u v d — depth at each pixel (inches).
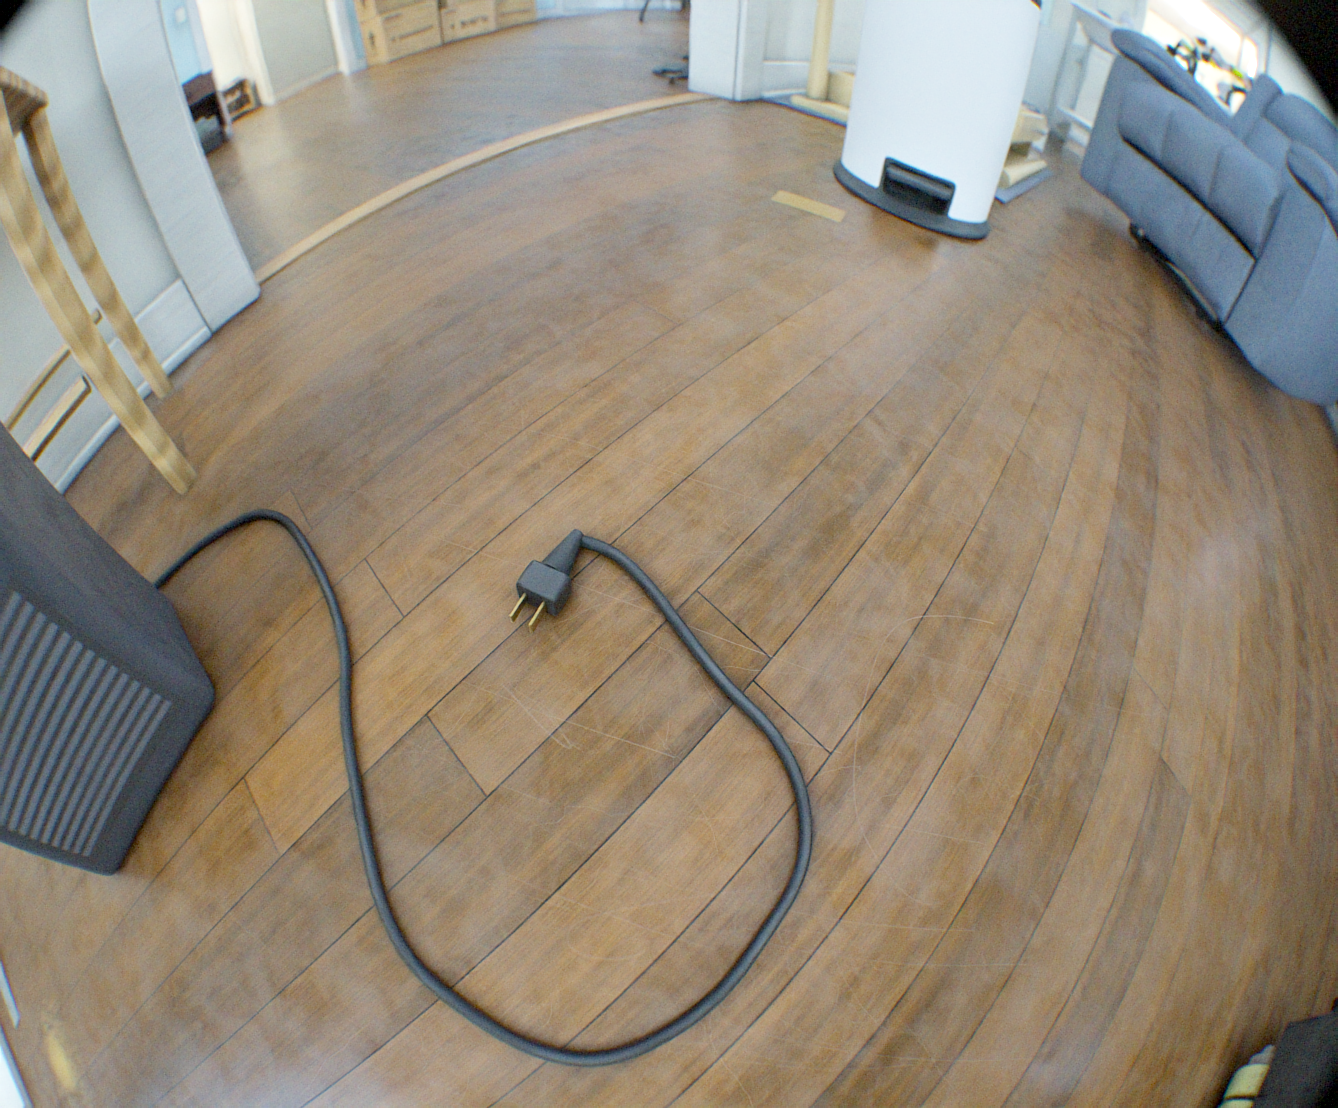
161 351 17.08
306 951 8.20
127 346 13.96
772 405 14.70
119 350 14.84
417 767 10.18
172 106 9.33
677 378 15.22
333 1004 7.73
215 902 8.38
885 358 15.97
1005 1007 7.36
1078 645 11.11
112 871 7.80
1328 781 6.85
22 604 4.59
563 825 9.72
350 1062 7.15
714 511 12.96
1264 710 9.36
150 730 8.54
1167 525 13.09
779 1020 7.88
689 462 13.68
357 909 8.75
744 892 9.08
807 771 10.11
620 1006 8.12
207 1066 6.28
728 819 9.73
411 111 38.94
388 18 75.50
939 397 15.18
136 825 8.56
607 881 9.23
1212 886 7.26
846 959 8.35
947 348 16.54
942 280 19.11
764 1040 7.71
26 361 10.14
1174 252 23.31
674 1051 7.68
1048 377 16.34
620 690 10.96
